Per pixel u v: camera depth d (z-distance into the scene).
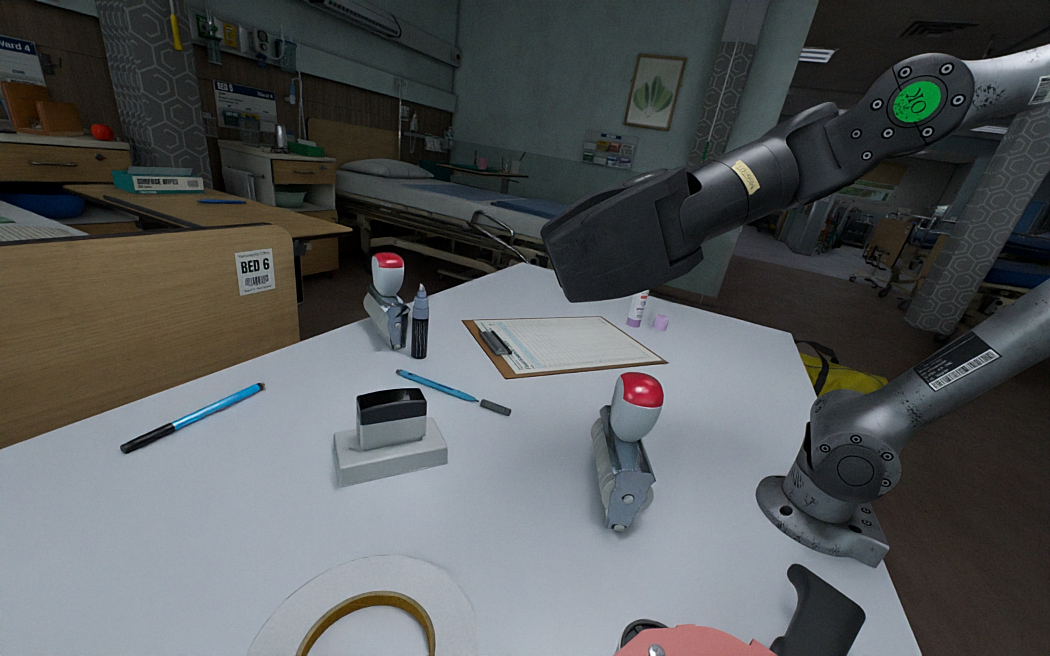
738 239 9.979
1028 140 2.768
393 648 0.282
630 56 3.735
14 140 1.581
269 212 1.439
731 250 3.892
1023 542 1.670
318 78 3.093
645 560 0.378
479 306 0.901
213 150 2.621
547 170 4.344
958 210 7.992
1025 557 1.593
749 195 0.350
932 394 0.364
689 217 0.348
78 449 0.391
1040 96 0.294
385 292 0.651
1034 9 3.289
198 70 2.434
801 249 9.193
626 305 1.076
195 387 0.500
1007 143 2.892
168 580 0.299
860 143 0.336
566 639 0.305
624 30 3.692
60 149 1.694
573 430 0.542
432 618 0.292
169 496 0.361
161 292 0.653
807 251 9.157
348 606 0.294
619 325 0.931
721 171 0.350
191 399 0.480
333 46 3.141
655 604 0.341
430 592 0.308
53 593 0.280
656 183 0.329
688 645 0.253
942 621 1.279
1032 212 6.531
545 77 4.072
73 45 1.976
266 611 0.291
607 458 0.418
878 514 1.685
